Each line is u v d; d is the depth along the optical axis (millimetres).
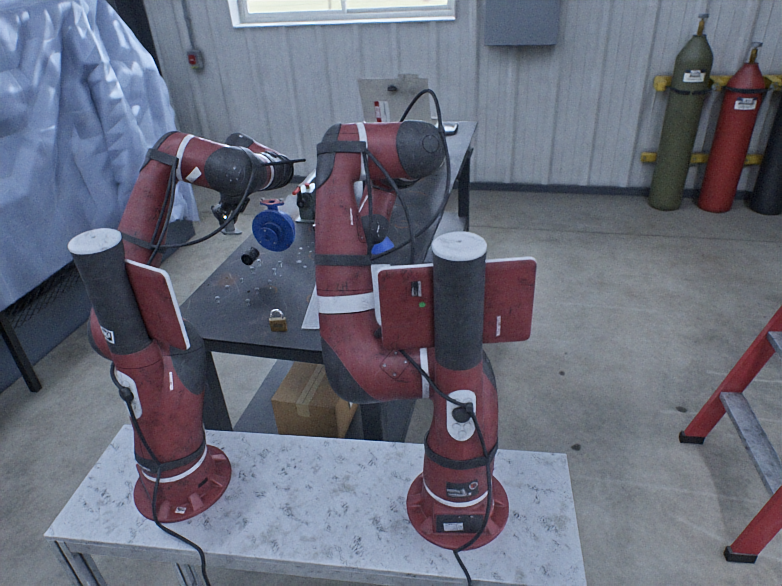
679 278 3484
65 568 1234
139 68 3622
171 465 1145
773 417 2485
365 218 1422
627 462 2326
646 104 4213
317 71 4681
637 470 2289
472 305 876
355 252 1019
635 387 2696
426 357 1015
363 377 1017
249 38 4656
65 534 1173
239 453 1332
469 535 1105
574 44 4121
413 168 1035
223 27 4680
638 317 3168
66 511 1222
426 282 911
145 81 3693
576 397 2663
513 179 4757
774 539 2003
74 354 3191
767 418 2482
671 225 4089
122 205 3239
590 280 3526
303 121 4941
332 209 1004
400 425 2235
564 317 3211
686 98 3859
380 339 1036
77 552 1195
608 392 2678
